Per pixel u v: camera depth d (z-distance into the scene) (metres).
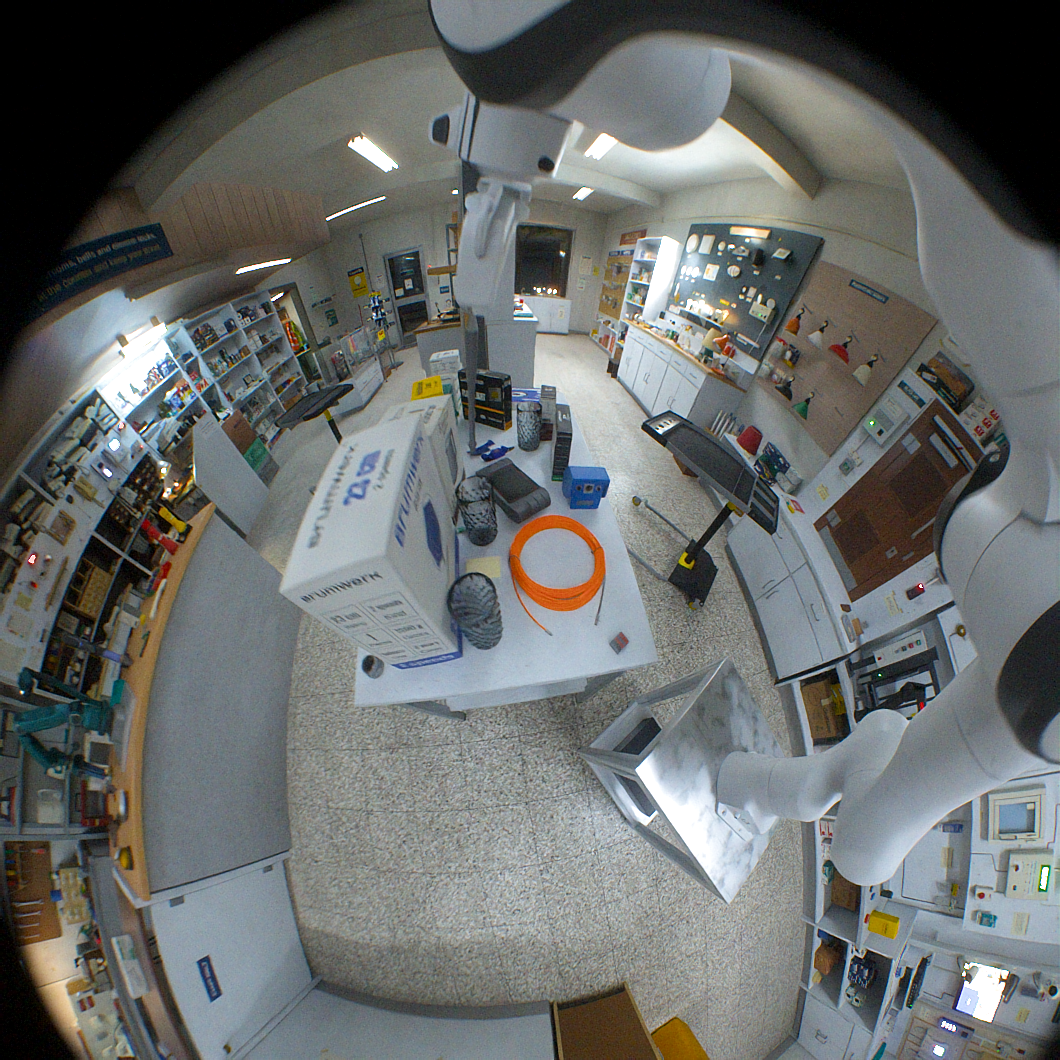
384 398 2.174
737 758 0.449
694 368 1.443
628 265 1.906
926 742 0.074
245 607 0.680
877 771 0.144
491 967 0.704
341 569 0.171
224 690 0.522
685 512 1.816
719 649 1.419
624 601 0.542
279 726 0.855
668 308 1.728
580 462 0.698
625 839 1.014
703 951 0.780
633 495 1.782
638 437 2.164
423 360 1.493
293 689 0.994
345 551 0.176
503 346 1.383
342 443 0.234
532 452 0.691
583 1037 0.437
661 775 0.453
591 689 0.895
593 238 1.996
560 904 0.875
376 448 0.230
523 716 1.162
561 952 0.776
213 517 0.420
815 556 1.000
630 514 1.697
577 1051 0.371
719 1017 0.555
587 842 0.996
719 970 0.718
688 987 0.685
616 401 2.473
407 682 0.428
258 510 1.369
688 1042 0.416
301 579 0.161
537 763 1.098
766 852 1.004
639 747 0.932
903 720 0.144
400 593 0.233
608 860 0.972
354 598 0.211
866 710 0.727
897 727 0.145
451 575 0.434
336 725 0.994
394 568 0.201
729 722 0.506
